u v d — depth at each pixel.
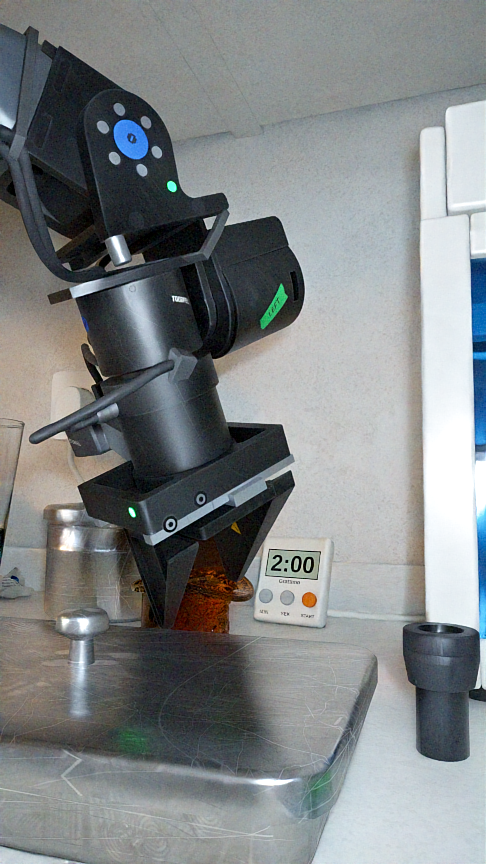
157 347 0.309
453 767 0.269
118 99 0.290
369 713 0.336
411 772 0.264
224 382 0.730
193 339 0.323
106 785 0.183
